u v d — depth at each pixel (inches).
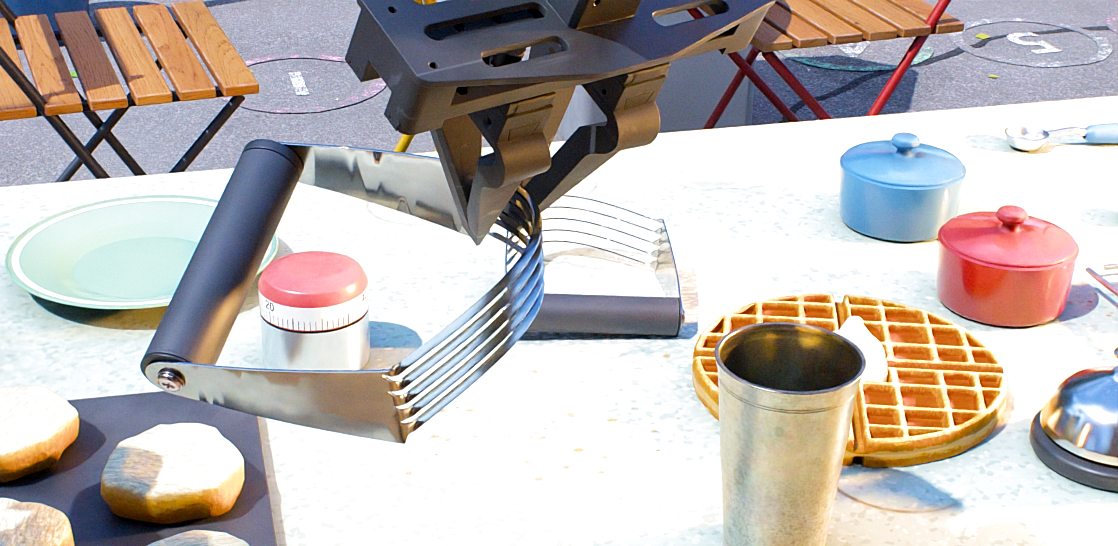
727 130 53.67
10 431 34.46
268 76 146.33
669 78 128.03
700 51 23.39
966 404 37.69
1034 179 50.51
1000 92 145.80
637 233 46.62
